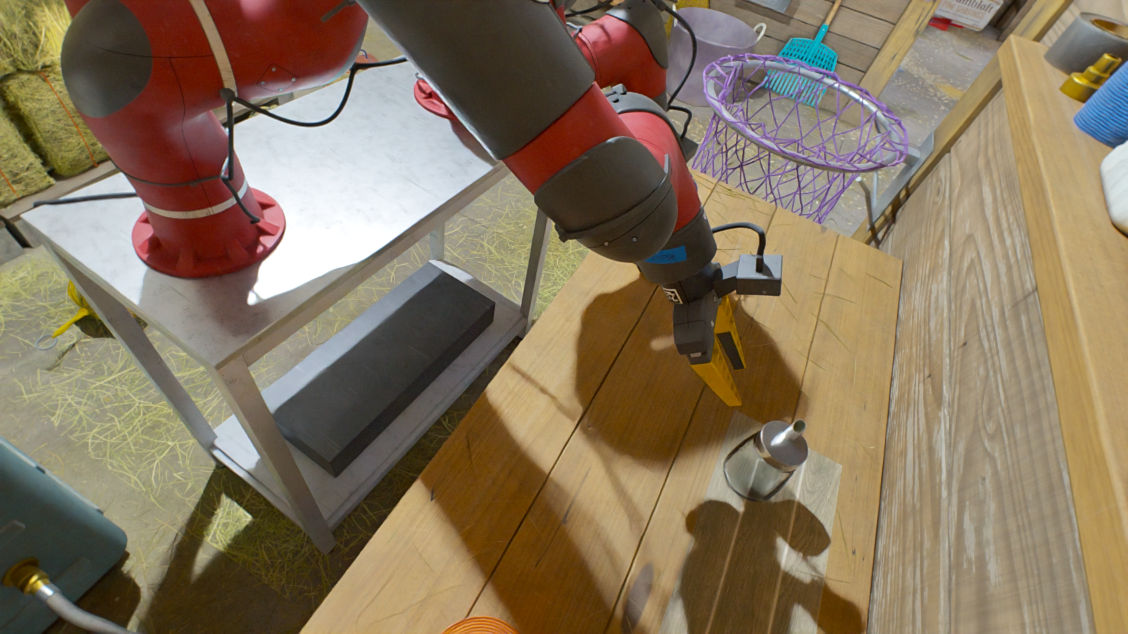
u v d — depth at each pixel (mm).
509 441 733
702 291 543
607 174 340
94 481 1399
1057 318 345
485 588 613
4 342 1599
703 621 627
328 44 613
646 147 366
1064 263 367
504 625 506
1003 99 1080
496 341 1709
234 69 569
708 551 681
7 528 884
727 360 890
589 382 817
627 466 738
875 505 763
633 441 765
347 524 1433
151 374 1096
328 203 915
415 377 1462
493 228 2273
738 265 536
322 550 1321
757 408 837
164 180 679
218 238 774
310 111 1076
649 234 376
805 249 1119
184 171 680
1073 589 436
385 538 629
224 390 749
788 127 3304
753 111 3357
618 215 359
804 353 929
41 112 1694
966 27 5268
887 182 3072
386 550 621
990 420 635
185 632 1229
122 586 1265
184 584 1287
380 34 3206
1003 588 501
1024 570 489
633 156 343
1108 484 255
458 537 643
